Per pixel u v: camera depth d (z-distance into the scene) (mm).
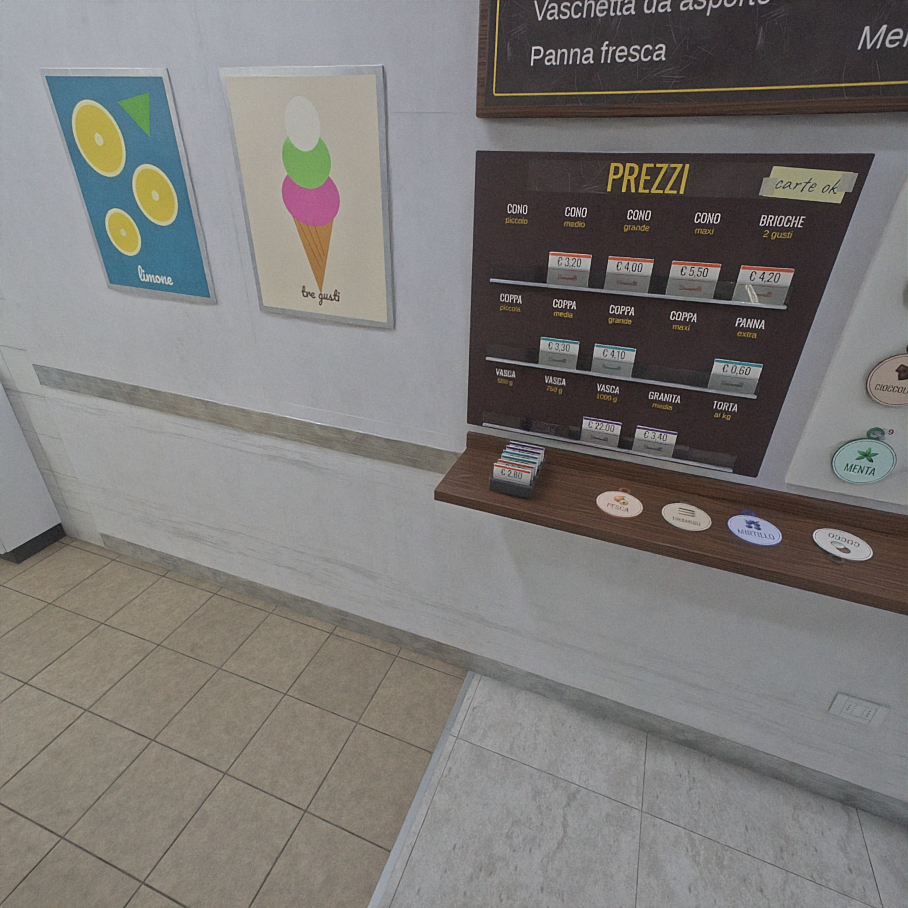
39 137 1656
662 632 1644
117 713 1891
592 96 1069
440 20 1135
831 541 1217
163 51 1388
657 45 1000
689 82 1007
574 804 1653
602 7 1005
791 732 1637
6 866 1507
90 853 1532
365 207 1368
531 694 1975
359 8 1181
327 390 1694
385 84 1229
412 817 1610
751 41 953
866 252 1052
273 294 1594
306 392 1730
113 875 1486
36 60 1538
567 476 1446
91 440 2281
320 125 1317
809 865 1538
